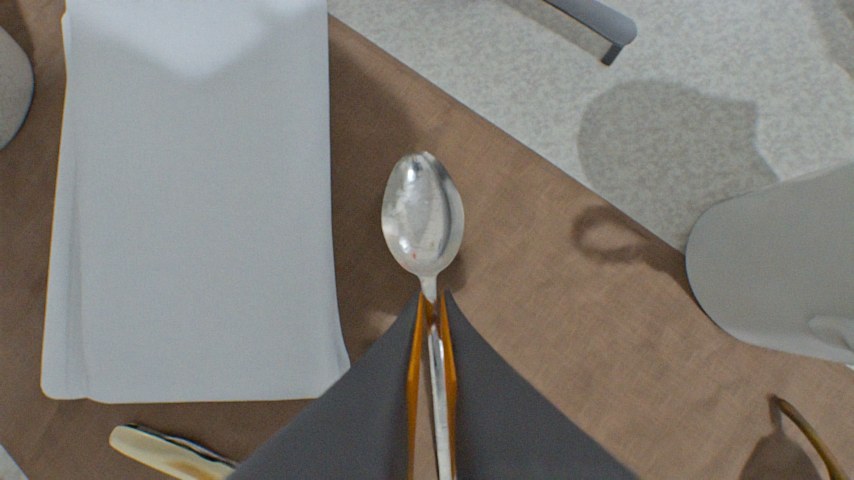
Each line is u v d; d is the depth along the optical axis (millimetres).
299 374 123
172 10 115
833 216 88
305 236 118
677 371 136
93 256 115
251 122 115
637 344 140
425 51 171
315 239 120
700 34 161
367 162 162
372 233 156
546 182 154
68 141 129
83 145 112
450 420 68
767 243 106
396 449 50
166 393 125
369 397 58
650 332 140
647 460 132
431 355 131
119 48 111
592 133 157
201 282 122
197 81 117
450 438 69
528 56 166
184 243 120
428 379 144
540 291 146
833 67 154
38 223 171
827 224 89
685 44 161
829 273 88
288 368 123
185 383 125
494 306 147
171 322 122
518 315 145
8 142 180
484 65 167
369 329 149
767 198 114
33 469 150
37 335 161
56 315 126
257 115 114
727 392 134
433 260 144
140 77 113
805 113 151
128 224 116
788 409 125
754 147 150
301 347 121
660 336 139
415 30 174
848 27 156
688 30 162
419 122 164
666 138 154
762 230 109
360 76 171
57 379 127
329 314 124
